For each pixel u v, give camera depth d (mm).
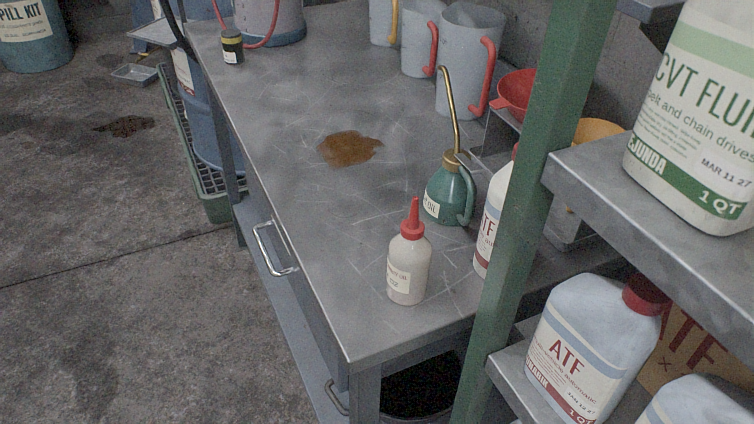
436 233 899
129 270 1999
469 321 779
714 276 364
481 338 679
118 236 2135
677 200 403
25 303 1865
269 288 1659
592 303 519
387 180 1006
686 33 365
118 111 2860
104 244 2098
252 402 1612
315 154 1063
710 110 361
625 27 899
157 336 1780
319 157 1056
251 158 1045
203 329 1808
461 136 1133
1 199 2281
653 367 632
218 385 1651
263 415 1582
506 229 560
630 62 908
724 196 369
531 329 1410
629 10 595
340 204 948
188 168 2496
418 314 767
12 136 2645
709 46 351
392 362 805
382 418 1301
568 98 443
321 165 1035
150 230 2168
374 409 865
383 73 1345
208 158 2218
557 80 433
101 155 2550
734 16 332
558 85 434
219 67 1338
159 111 2875
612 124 864
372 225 909
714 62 351
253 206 1954
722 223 381
